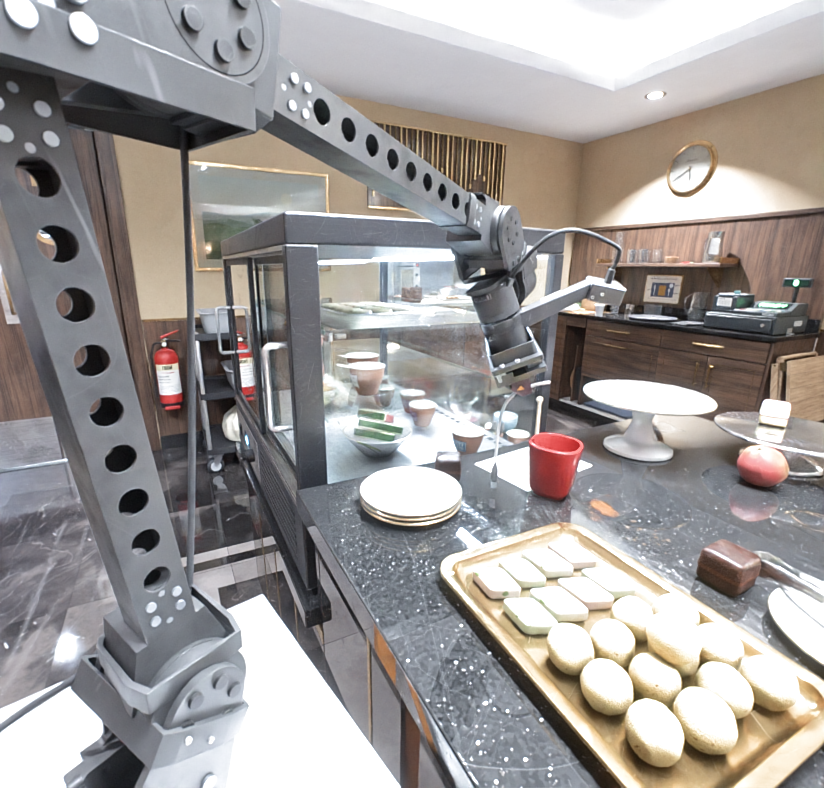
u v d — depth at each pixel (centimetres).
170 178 276.5
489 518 64.0
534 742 33.2
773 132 288.4
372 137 35.9
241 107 22.8
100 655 28.1
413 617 45.5
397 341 380.0
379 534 59.9
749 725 34.1
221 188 289.8
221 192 290.4
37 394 277.3
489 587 47.4
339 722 42.7
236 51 22.1
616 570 52.0
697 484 74.6
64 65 16.8
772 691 34.4
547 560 51.5
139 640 26.9
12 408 273.2
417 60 255.8
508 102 318.3
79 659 144.9
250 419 122.0
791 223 283.0
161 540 26.1
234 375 144.8
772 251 293.9
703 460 84.2
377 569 52.8
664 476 77.5
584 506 67.4
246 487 263.0
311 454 74.6
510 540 55.7
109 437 22.8
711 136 320.8
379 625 44.4
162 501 25.8
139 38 18.6
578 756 32.2
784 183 286.7
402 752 49.8
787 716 34.8
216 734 28.5
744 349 270.3
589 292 55.5
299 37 231.3
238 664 30.8
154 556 25.9
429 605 47.2
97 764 29.3
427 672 39.1
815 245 273.9
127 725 26.7
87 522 223.6
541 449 66.9
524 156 390.9
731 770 30.9
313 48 242.9
